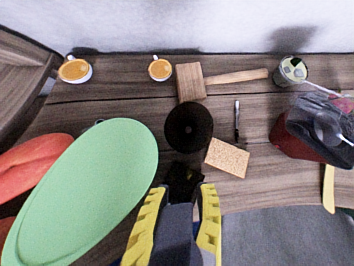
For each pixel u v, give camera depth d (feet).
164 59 1.807
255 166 1.644
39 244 1.125
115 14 1.428
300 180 1.658
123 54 1.994
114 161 1.248
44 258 1.113
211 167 1.583
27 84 1.633
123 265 0.506
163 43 1.865
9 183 1.241
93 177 1.205
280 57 2.241
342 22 1.821
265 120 1.853
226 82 1.882
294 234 3.753
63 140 1.363
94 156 1.246
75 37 1.648
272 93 2.004
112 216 1.153
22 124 2.681
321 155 1.242
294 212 3.871
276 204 1.549
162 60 1.803
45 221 1.145
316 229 3.862
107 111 1.645
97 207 1.161
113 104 1.680
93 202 1.166
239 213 3.680
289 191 1.605
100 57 1.858
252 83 2.015
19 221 1.146
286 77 1.751
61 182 1.192
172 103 1.773
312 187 1.655
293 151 1.536
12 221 1.277
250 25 1.719
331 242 3.857
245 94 1.944
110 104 1.676
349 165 1.199
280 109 1.935
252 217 3.696
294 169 1.689
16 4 1.323
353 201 1.686
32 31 1.556
